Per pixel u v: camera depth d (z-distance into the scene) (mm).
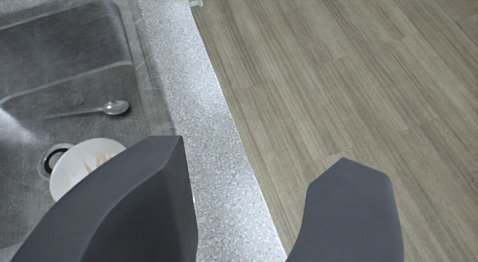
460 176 1475
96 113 856
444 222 1391
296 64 1833
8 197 767
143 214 119
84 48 869
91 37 854
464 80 1700
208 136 599
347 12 1979
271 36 1941
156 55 698
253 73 1828
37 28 798
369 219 101
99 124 839
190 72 670
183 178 150
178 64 682
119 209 107
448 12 1918
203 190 552
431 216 1406
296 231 1421
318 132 1629
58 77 907
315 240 92
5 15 789
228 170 565
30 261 89
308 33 1929
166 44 710
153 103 639
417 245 1359
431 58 1779
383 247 92
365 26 1918
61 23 807
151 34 727
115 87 890
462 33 1840
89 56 889
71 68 899
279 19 1998
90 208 104
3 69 845
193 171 570
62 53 862
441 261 1324
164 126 612
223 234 517
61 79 912
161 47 707
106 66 923
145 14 757
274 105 1721
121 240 111
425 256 1337
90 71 920
